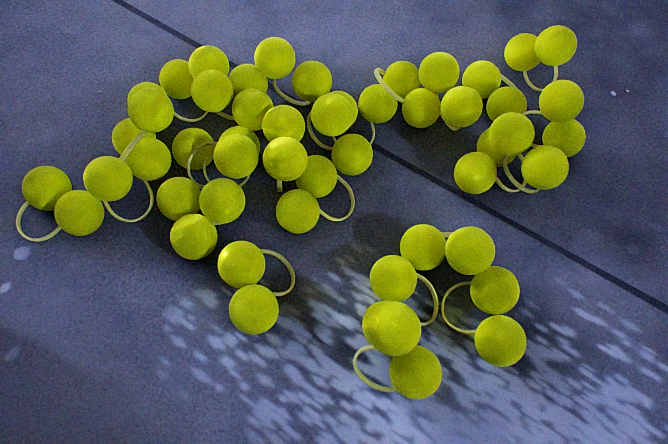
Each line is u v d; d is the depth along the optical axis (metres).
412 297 0.377
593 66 0.502
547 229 0.410
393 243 0.398
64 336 0.352
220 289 0.373
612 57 0.509
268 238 0.395
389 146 0.444
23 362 0.342
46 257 0.379
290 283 0.378
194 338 0.355
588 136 0.459
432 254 0.364
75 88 0.459
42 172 0.380
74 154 0.425
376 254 0.393
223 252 0.359
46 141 0.430
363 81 0.479
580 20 0.534
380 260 0.364
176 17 0.509
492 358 0.339
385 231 0.403
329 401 0.338
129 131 0.403
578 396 0.348
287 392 0.340
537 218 0.415
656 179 0.439
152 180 0.400
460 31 0.518
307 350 0.355
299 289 0.376
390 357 0.354
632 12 0.544
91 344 0.350
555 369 0.356
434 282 0.384
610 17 0.538
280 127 0.394
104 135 0.435
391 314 0.311
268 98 0.414
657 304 0.383
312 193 0.399
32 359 0.344
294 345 0.355
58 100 0.451
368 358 0.354
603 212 0.421
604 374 0.356
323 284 0.379
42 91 0.456
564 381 0.352
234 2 0.524
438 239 0.367
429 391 0.321
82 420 0.327
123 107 0.451
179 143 0.401
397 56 0.497
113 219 0.397
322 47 0.499
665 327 0.375
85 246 0.385
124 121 0.407
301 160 0.379
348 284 0.380
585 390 0.350
